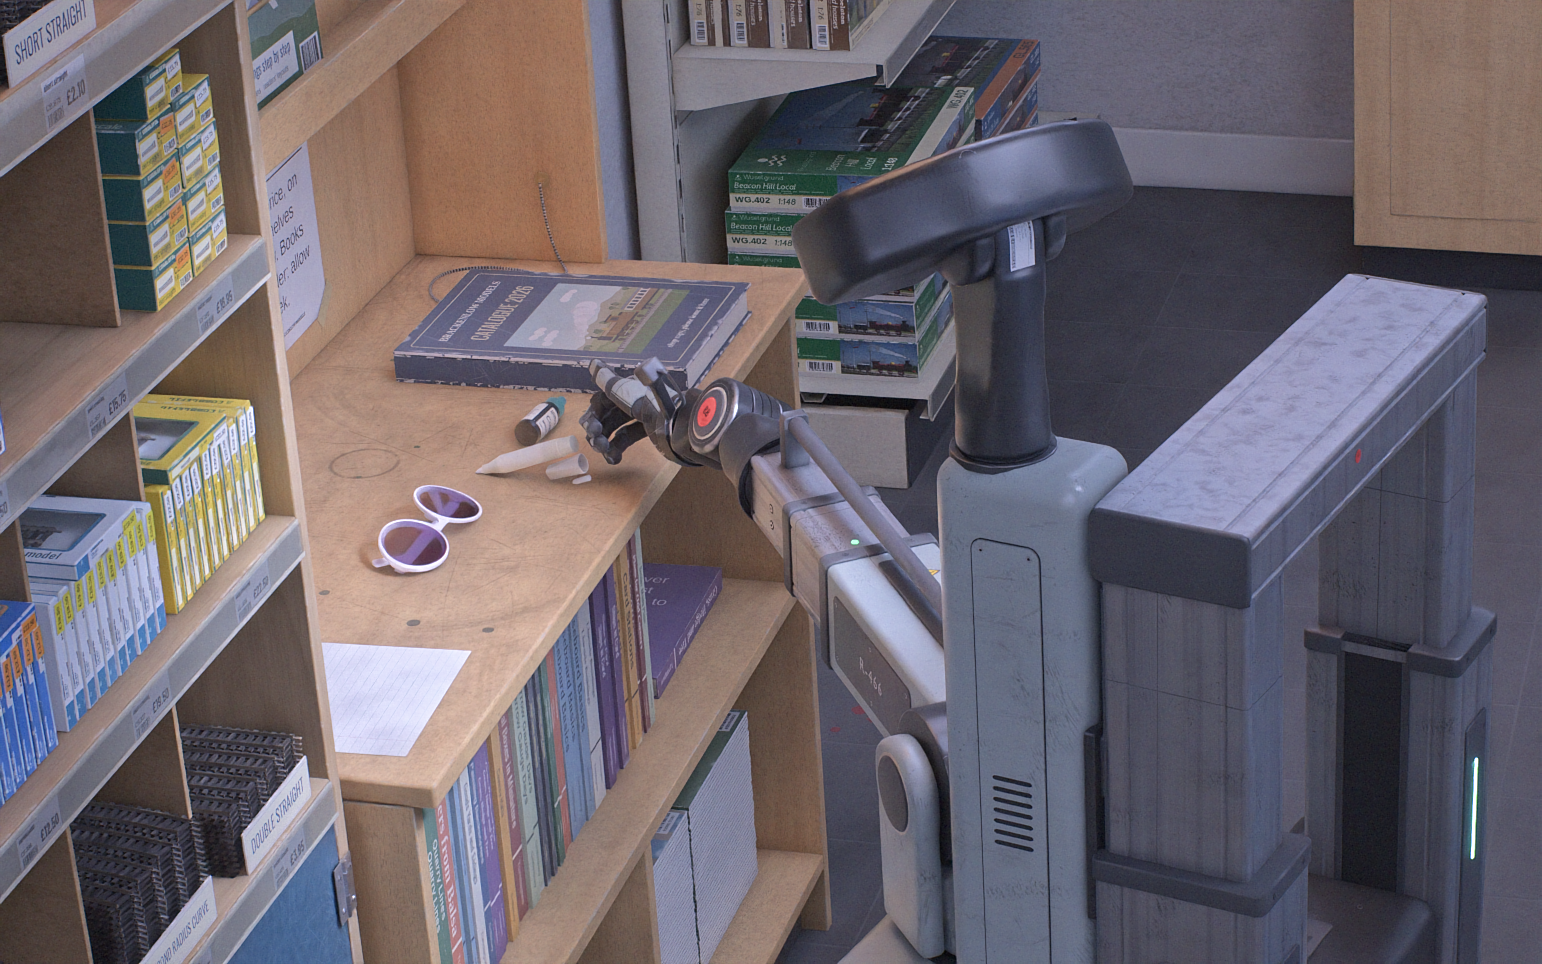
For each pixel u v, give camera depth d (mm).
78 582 2360
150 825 2527
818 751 3923
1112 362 5422
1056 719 2293
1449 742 2557
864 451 5051
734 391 3032
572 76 3667
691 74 4888
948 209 2160
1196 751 2252
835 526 2836
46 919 2420
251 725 2741
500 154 3727
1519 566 4721
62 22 2249
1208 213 5967
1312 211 5950
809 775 3933
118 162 2396
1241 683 2215
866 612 2706
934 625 2678
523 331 3504
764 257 5024
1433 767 2572
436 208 3774
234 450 2586
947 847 2556
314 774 2743
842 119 5152
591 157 3699
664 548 3866
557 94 3680
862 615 2708
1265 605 2218
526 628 2997
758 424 2994
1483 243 5532
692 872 3708
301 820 2687
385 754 2811
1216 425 2317
